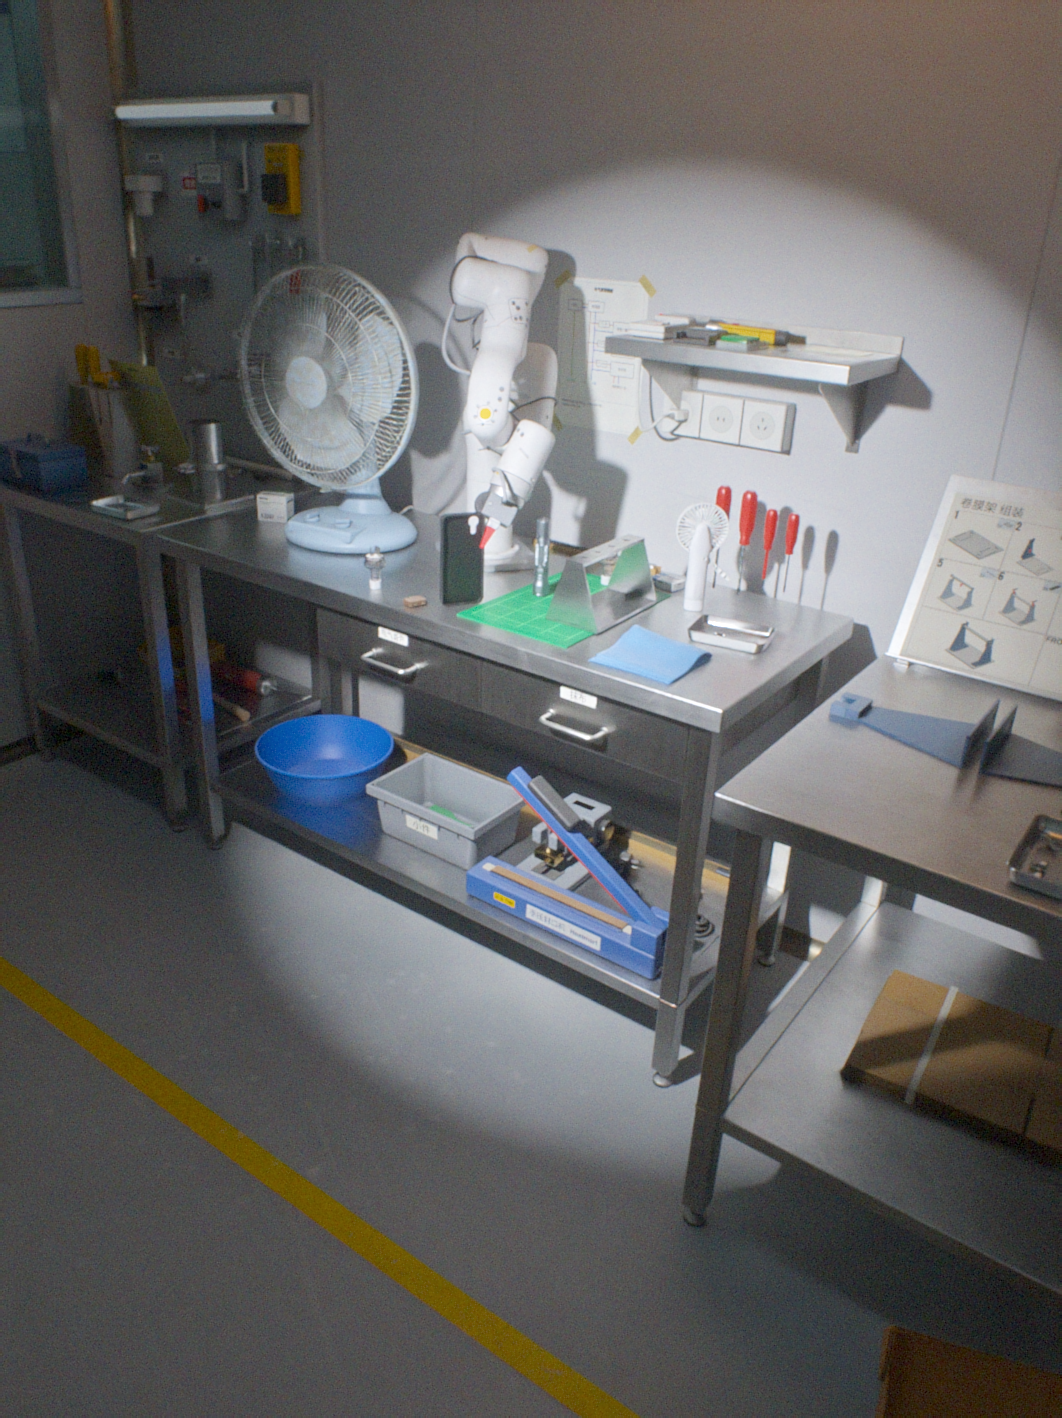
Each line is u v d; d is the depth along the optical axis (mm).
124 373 2757
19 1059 2005
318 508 2402
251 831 2759
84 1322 1540
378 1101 1951
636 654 1798
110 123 2775
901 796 1407
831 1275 1661
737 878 1452
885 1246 1711
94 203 2803
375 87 2330
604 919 2036
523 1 2065
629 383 2202
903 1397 1328
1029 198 1678
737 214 1959
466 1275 1639
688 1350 1541
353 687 3023
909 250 1807
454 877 2256
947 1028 1777
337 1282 1618
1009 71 1636
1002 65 1639
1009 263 1725
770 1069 1714
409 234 2405
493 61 2144
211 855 2652
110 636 3228
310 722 2684
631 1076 2033
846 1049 1762
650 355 1890
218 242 2726
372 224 2457
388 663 2073
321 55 2386
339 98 2395
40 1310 1553
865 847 1292
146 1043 2059
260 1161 1817
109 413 2781
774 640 1901
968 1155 1568
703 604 2024
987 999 1888
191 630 2417
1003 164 1683
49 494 2607
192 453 2541
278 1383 1473
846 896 2296
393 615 1979
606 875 1989
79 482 2696
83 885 2515
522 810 2515
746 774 1445
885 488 1964
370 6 2270
